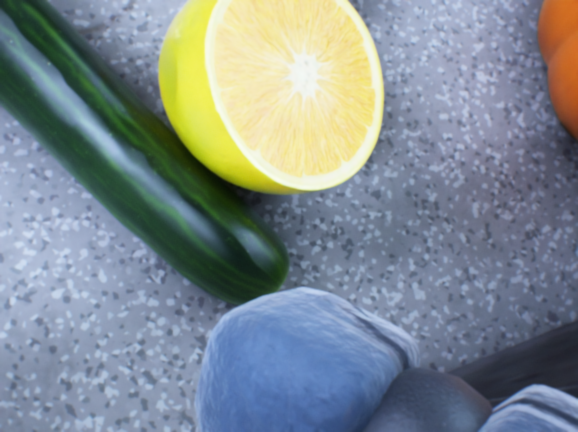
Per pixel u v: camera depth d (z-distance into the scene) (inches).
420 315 11.82
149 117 10.26
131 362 10.59
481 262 12.29
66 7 11.50
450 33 13.12
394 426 2.15
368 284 11.72
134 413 10.45
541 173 12.95
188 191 9.90
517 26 13.50
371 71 10.87
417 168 12.38
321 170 10.06
